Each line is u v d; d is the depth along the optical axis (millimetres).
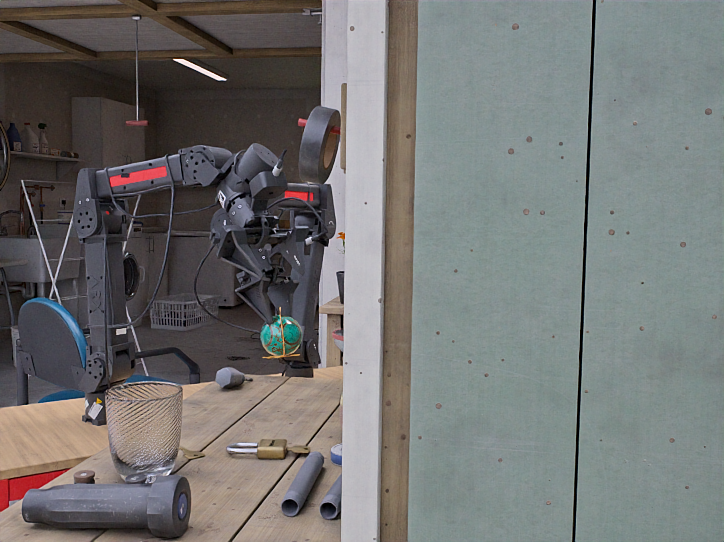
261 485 862
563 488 561
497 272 557
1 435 1328
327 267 2932
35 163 6886
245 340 6692
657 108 529
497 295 558
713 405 539
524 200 550
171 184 1294
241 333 7050
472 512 574
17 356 2819
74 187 7534
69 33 4178
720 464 541
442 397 571
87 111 7405
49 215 7125
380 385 583
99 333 1384
